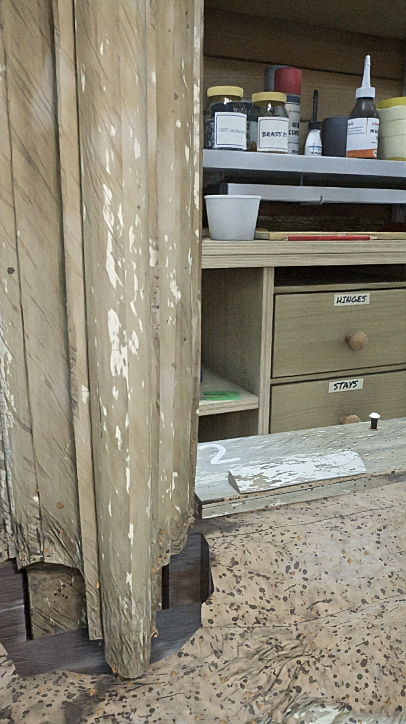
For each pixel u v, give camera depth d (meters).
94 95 0.196
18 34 0.223
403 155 1.068
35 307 0.248
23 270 0.243
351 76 1.368
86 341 0.232
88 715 0.257
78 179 0.216
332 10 1.189
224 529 0.351
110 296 0.210
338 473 0.397
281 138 0.969
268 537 0.347
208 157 0.891
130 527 0.234
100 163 0.200
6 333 0.252
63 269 0.242
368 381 0.994
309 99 1.339
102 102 0.195
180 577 0.350
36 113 0.230
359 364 0.978
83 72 0.197
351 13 1.206
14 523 0.277
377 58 1.385
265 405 0.892
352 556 0.342
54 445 0.264
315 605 0.315
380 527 0.360
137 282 0.212
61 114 0.209
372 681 0.291
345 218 1.286
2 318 0.250
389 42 1.388
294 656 0.296
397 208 1.481
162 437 0.282
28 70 0.226
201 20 0.284
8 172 0.237
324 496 0.395
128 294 0.211
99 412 0.223
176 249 0.269
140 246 0.211
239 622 0.311
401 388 1.028
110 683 0.267
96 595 0.260
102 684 0.266
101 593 0.249
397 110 1.057
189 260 0.274
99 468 0.231
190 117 0.260
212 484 0.410
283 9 1.186
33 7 0.220
